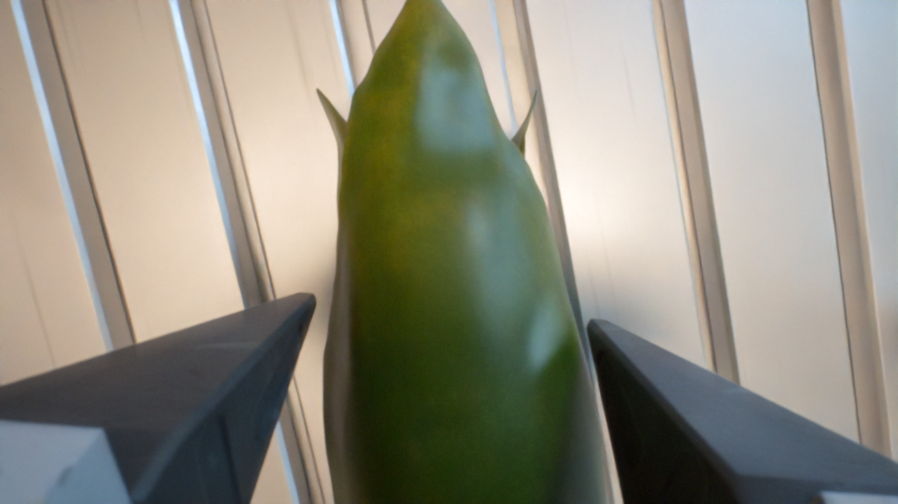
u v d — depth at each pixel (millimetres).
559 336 94
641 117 144
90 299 148
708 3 141
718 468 54
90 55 141
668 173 145
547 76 142
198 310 148
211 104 150
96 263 151
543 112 144
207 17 141
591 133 144
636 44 142
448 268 89
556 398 89
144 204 145
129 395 56
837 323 150
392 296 89
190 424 52
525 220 100
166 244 146
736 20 141
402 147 100
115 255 146
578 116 143
